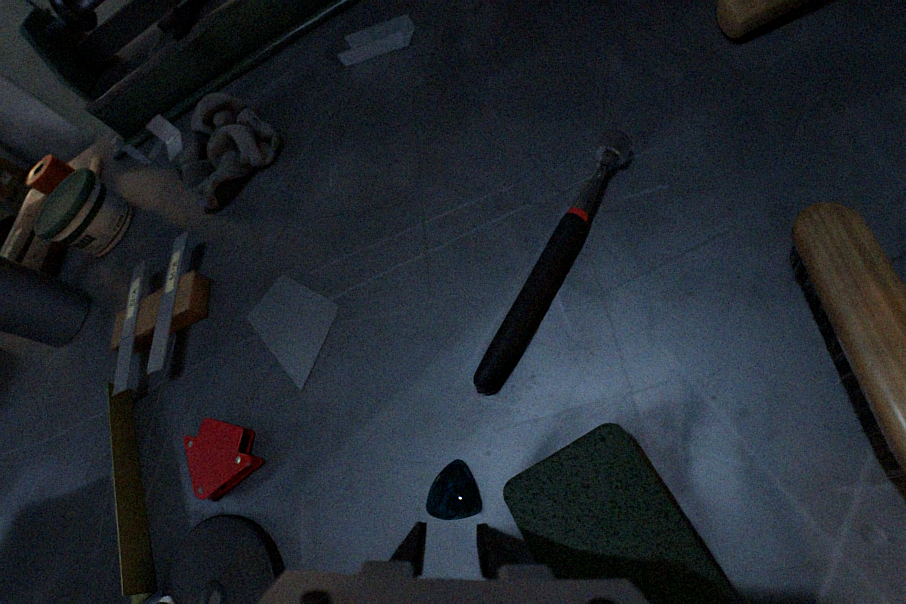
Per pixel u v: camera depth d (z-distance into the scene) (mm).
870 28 266
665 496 184
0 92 2911
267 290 394
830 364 203
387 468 278
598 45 357
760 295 230
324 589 91
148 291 484
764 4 280
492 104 377
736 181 261
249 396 351
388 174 392
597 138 317
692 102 297
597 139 317
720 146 275
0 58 2197
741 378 218
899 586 164
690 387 227
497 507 242
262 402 342
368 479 279
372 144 420
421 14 492
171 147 624
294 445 313
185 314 406
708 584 164
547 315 277
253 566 274
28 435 474
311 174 440
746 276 237
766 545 185
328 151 445
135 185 630
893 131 235
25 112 3049
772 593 178
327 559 267
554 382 258
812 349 209
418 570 150
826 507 182
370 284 346
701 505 203
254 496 309
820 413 197
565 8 395
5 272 457
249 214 458
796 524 184
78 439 429
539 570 113
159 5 619
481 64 407
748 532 190
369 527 266
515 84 376
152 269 501
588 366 254
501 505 241
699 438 215
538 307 269
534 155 334
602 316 263
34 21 615
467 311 302
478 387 262
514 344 264
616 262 273
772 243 238
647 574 174
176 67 616
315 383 328
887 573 167
